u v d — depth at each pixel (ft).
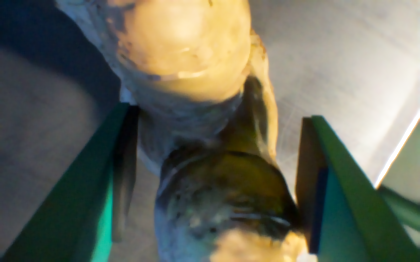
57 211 0.396
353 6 0.867
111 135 0.520
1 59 0.832
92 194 0.421
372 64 0.885
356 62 0.881
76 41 0.838
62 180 0.437
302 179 0.577
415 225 1.759
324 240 0.502
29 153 0.857
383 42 0.881
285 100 0.880
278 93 0.878
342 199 0.451
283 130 0.888
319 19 0.865
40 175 0.864
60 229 0.376
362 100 0.893
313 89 0.882
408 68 0.893
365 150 0.908
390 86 0.894
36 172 0.863
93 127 0.860
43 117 0.851
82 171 0.453
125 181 0.526
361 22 0.872
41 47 0.834
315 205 0.511
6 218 0.870
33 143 0.856
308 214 0.533
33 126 0.852
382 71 0.888
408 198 1.872
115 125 0.542
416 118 0.908
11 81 0.838
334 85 0.884
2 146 0.852
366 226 0.404
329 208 0.493
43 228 0.375
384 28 0.877
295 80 0.877
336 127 0.895
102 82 0.851
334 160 0.502
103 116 0.859
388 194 1.759
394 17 0.876
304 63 0.874
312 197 0.521
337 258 0.452
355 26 0.872
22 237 0.364
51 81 0.844
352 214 0.419
